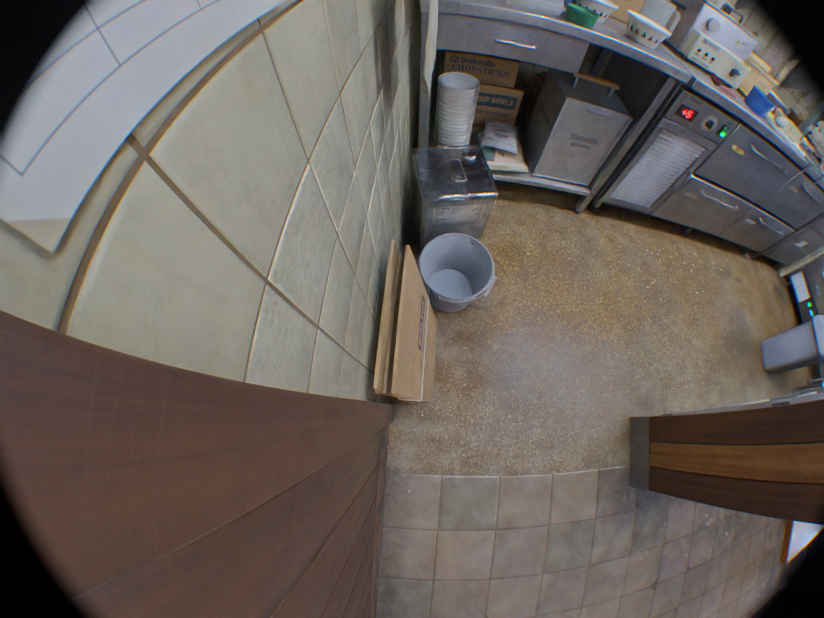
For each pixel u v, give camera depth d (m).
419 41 0.853
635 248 1.175
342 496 0.342
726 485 0.432
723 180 0.770
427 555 0.757
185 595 0.062
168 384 0.060
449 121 0.897
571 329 1.030
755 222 0.902
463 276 1.083
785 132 0.467
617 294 1.087
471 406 0.931
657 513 0.777
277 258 0.162
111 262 0.054
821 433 0.216
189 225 0.085
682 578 0.650
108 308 0.054
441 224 0.905
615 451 0.873
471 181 0.815
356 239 0.358
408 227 1.157
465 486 0.842
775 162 0.566
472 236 1.001
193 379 0.071
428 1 0.455
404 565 0.742
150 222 0.067
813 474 0.206
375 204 0.455
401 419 0.912
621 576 0.695
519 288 1.080
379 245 0.540
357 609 0.423
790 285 1.194
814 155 0.483
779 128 0.459
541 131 0.938
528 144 1.087
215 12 0.057
